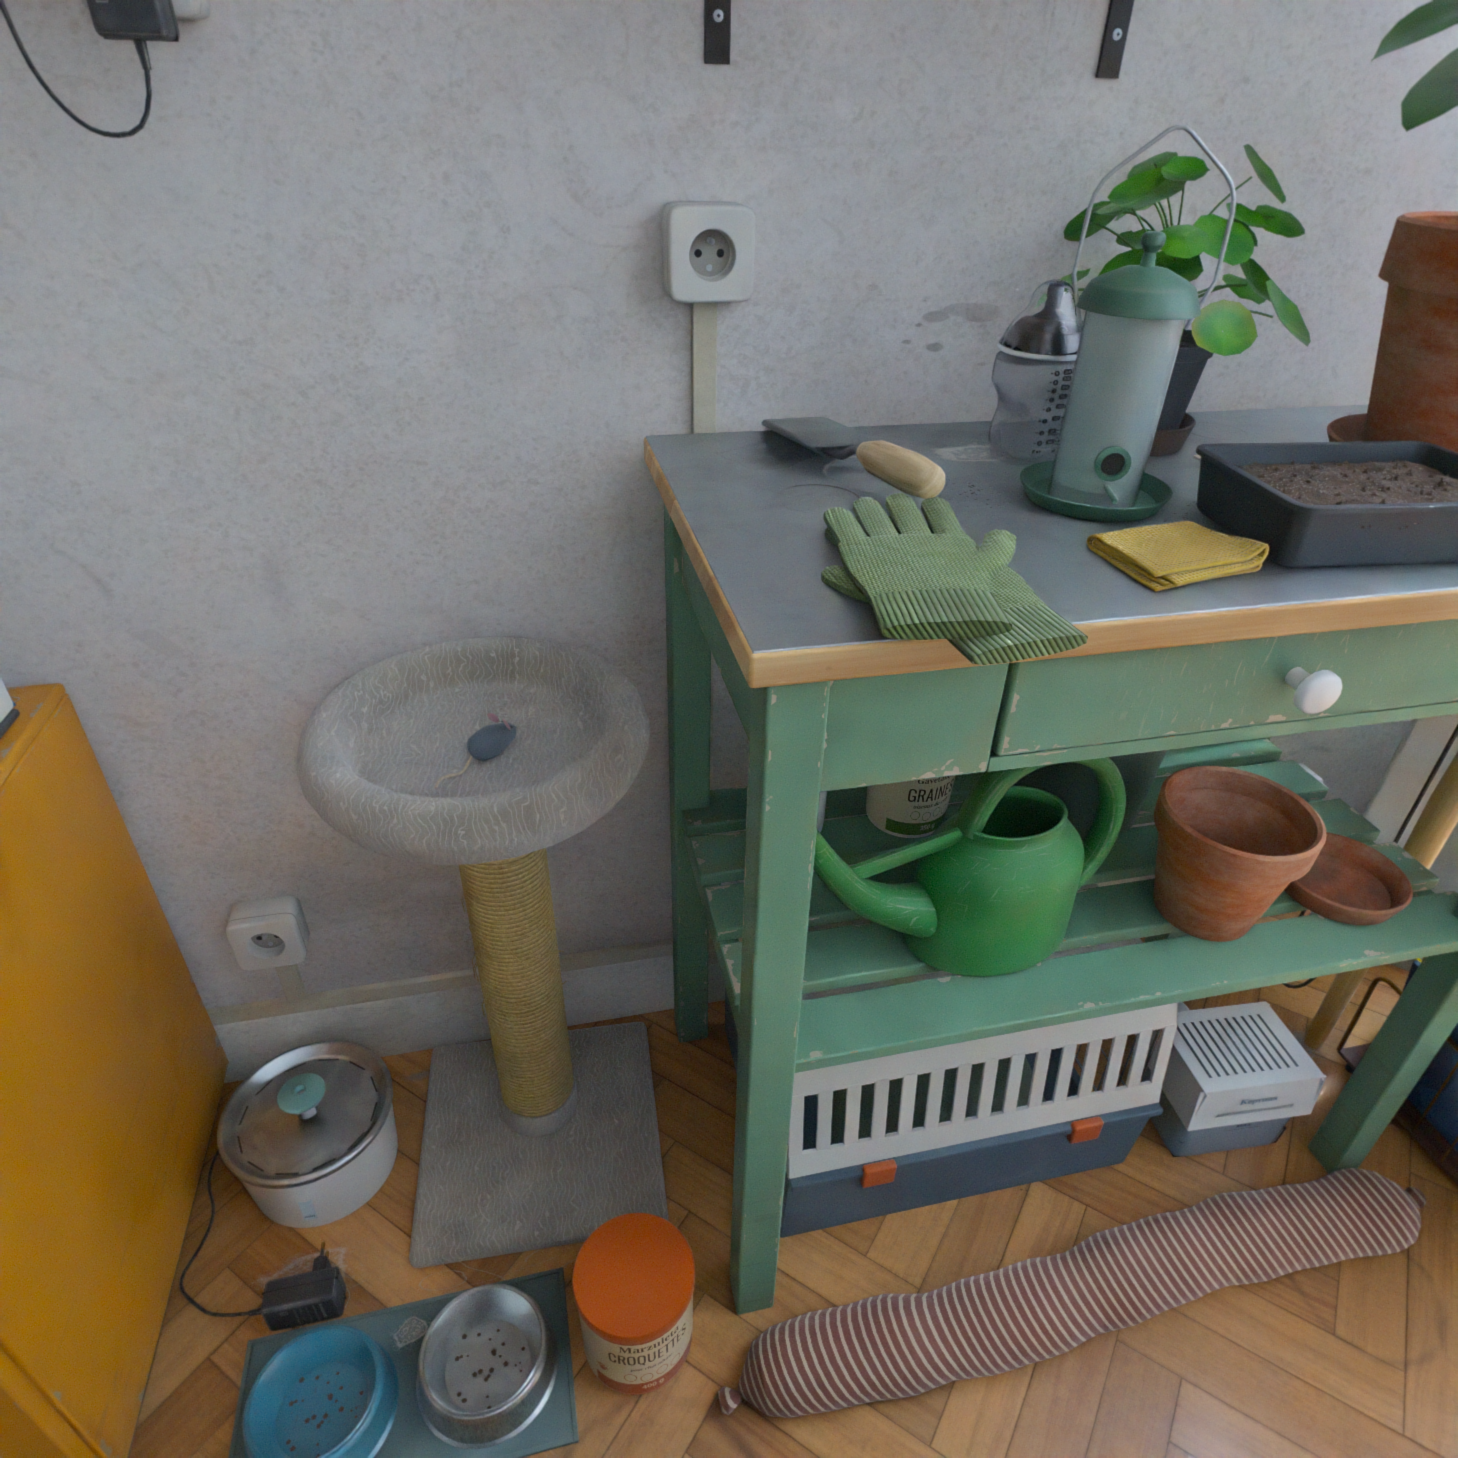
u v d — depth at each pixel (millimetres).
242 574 869
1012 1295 944
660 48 722
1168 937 1382
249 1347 943
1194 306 639
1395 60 848
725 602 579
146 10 590
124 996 912
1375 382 800
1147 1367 950
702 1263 1025
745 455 817
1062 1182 1112
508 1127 1129
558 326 813
